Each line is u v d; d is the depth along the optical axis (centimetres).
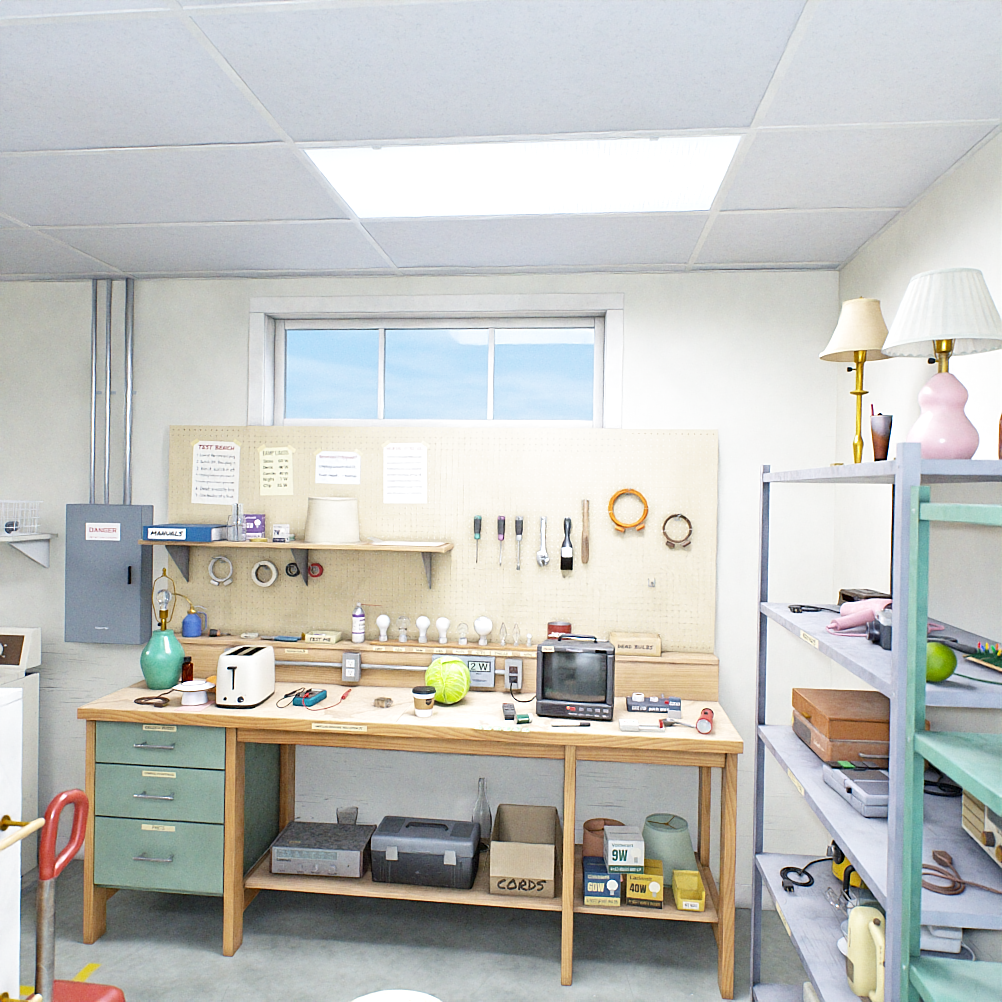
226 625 357.5
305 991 275.5
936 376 187.9
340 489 351.1
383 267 338.3
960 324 177.4
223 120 206.0
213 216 278.4
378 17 159.2
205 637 349.6
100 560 357.1
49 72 183.4
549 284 343.8
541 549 339.5
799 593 333.1
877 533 282.4
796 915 223.6
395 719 289.1
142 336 364.9
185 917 321.5
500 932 314.4
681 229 283.9
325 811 356.8
